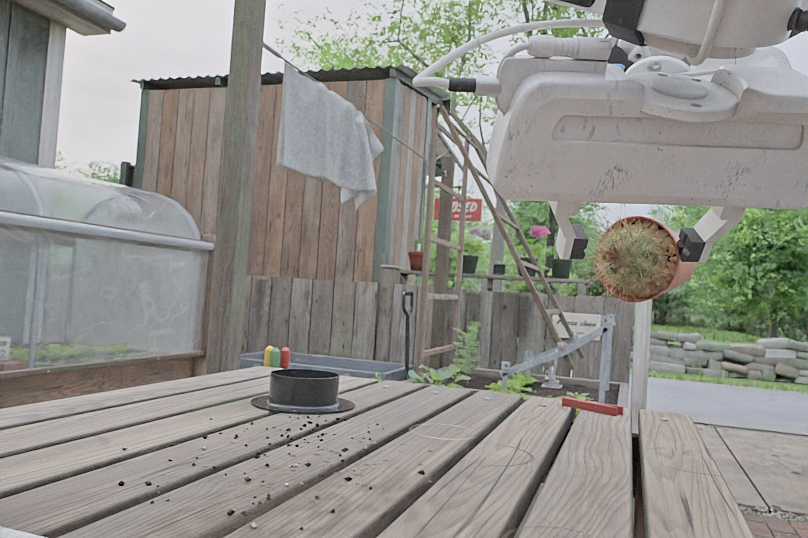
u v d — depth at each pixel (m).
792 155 0.375
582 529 0.377
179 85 4.705
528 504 0.461
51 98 3.509
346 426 0.613
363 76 4.223
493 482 0.460
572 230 0.407
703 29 0.310
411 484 0.443
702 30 0.310
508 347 3.486
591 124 0.362
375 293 3.748
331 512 0.377
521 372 3.456
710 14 0.306
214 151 4.352
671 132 0.367
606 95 0.350
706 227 0.420
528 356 3.296
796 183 0.385
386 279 3.747
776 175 0.381
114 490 0.392
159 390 0.740
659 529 0.385
